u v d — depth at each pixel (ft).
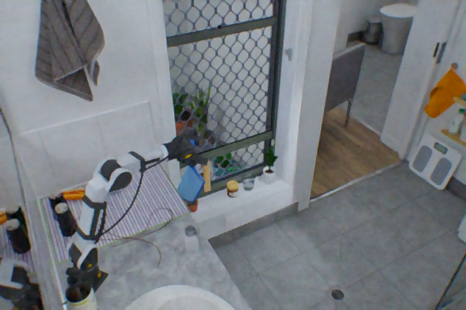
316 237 7.994
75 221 4.745
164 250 4.605
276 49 6.337
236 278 7.252
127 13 4.577
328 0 5.870
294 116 6.812
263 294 6.996
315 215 8.461
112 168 3.781
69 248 4.043
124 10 4.543
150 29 4.767
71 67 4.254
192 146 4.345
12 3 3.983
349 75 9.748
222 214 7.369
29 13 4.102
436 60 8.260
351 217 8.414
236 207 7.360
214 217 7.305
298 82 6.416
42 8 4.051
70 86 4.524
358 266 7.449
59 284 4.254
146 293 4.115
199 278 4.310
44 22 4.093
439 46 8.079
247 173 7.773
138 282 4.273
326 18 6.037
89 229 3.856
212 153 6.862
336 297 6.933
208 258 4.515
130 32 4.713
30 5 4.068
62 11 4.068
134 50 4.856
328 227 8.199
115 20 4.555
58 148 5.039
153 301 4.039
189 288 4.154
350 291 7.038
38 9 4.122
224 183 7.548
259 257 7.615
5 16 4.015
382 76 13.406
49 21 4.066
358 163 9.814
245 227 7.886
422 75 8.863
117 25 4.596
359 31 15.719
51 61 4.220
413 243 7.869
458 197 8.875
